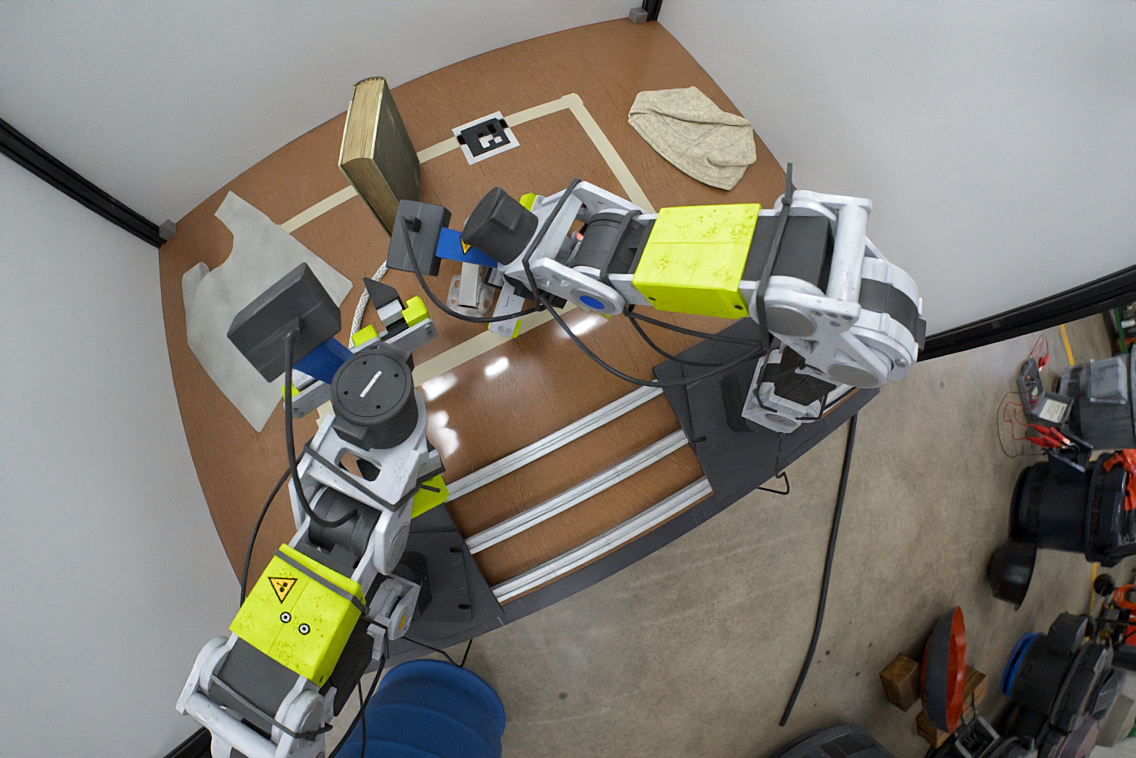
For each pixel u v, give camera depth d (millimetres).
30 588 128
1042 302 283
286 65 464
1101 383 972
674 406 547
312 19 416
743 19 523
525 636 1159
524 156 626
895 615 1216
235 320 216
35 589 134
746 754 1093
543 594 523
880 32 331
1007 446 1377
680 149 625
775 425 453
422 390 557
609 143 640
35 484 188
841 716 1127
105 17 173
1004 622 1210
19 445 179
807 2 397
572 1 619
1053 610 1222
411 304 369
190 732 225
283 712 145
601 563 535
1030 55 167
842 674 1166
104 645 190
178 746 192
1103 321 1675
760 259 224
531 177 620
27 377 212
